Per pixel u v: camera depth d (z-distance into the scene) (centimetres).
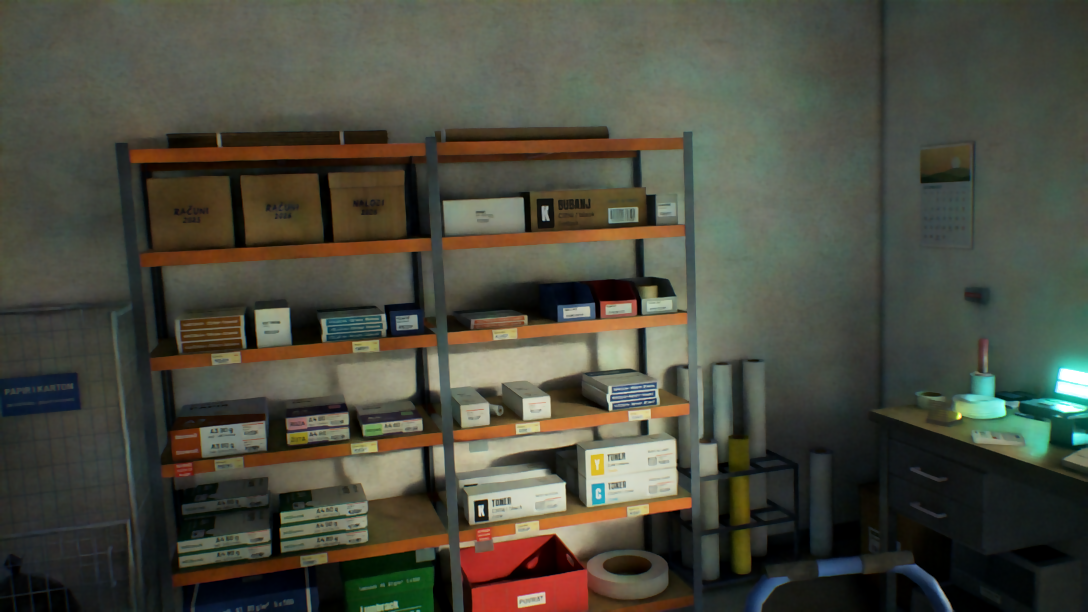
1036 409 307.7
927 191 387.8
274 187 293.2
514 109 362.0
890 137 409.4
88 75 315.4
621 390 336.9
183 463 289.3
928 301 393.6
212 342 291.7
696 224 391.6
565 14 364.0
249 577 321.6
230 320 292.6
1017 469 262.0
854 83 407.5
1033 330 339.5
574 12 365.1
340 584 362.0
